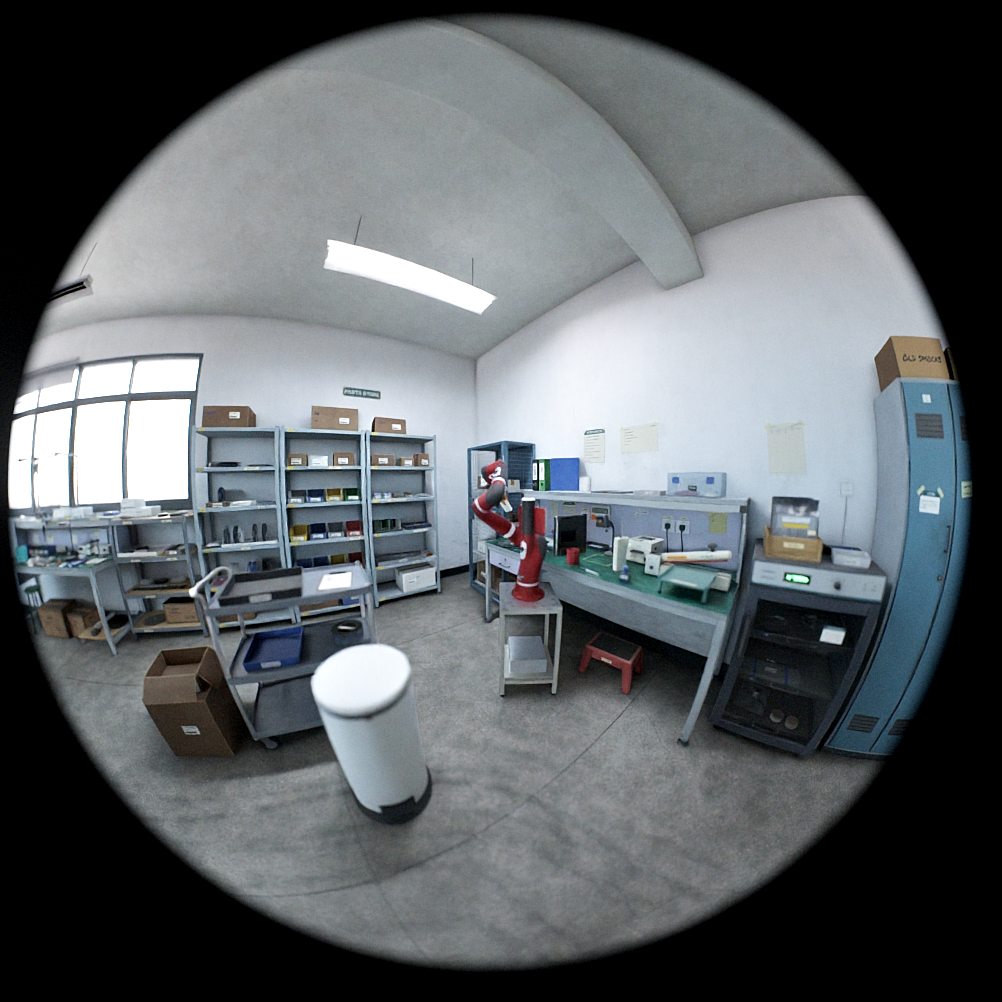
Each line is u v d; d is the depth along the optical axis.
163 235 0.625
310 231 1.208
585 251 1.582
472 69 0.266
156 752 0.416
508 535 1.628
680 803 0.572
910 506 0.323
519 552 1.927
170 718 0.529
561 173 0.744
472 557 3.101
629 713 1.163
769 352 1.028
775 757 0.562
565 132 0.532
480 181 1.036
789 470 1.022
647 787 0.701
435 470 2.871
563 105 0.407
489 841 0.559
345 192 0.981
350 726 0.605
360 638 1.216
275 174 0.688
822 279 0.632
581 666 1.571
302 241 1.274
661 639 1.655
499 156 0.865
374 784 0.625
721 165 0.586
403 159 0.838
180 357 1.586
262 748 0.791
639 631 1.807
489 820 0.653
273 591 0.914
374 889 0.302
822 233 0.493
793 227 0.634
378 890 0.301
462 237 1.492
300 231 1.180
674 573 1.151
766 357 1.048
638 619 1.820
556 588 2.540
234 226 0.914
